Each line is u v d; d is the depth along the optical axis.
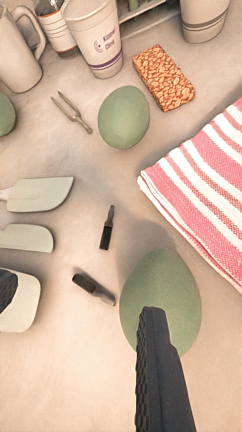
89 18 0.247
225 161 0.199
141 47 0.326
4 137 0.340
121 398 0.161
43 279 0.220
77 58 0.368
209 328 0.162
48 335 0.196
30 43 0.420
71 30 0.269
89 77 0.336
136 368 0.081
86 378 0.173
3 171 0.307
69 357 0.183
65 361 0.183
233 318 0.160
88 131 0.279
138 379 0.072
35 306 0.194
